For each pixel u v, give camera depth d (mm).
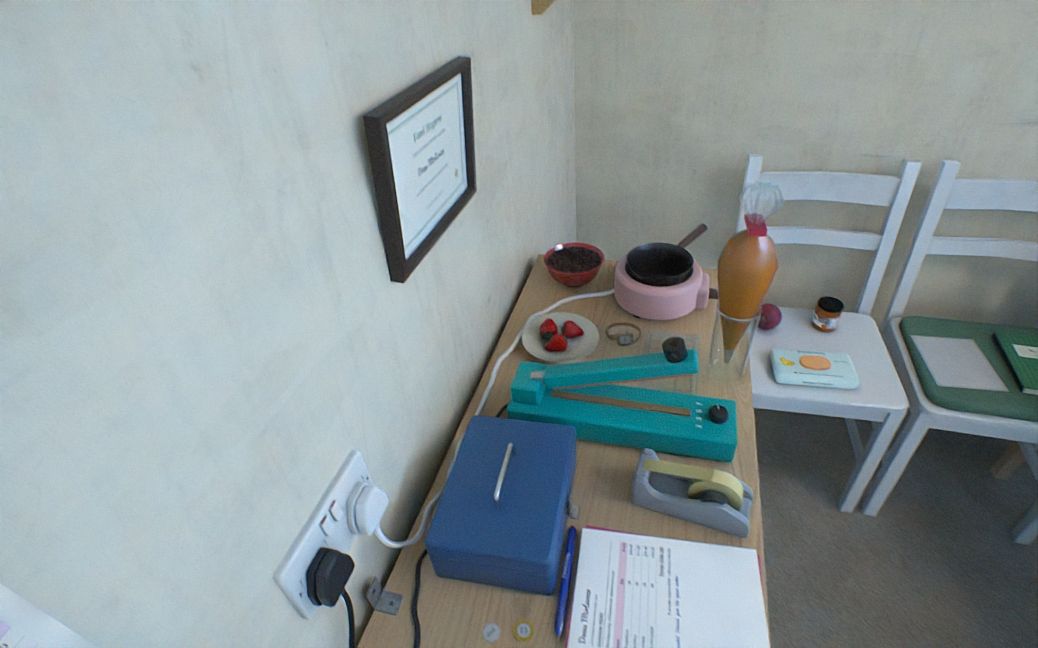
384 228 579
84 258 292
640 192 1620
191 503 380
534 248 1256
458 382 873
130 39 303
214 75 359
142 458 339
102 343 307
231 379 404
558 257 1132
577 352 954
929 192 1422
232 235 390
